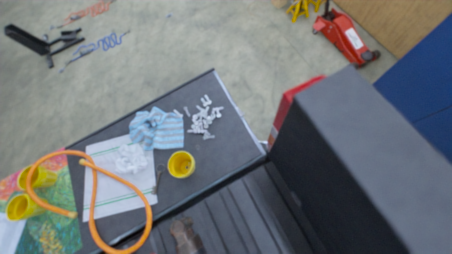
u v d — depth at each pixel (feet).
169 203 2.596
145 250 2.439
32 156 6.537
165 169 2.761
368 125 0.973
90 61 7.687
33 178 2.797
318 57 6.455
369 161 0.916
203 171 2.685
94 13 8.645
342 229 1.434
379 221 0.934
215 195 2.558
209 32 7.419
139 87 6.952
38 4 9.375
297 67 6.425
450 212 0.814
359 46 5.935
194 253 1.886
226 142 2.784
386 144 0.933
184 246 1.905
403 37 5.620
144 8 8.348
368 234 1.101
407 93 4.814
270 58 6.675
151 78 7.020
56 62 7.901
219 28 7.425
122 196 2.704
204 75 3.253
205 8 7.891
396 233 0.819
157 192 2.665
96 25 8.361
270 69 6.526
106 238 2.545
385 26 5.915
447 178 0.856
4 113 7.326
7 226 2.764
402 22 5.466
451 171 0.863
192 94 3.125
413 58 4.326
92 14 8.608
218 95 3.059
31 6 9.392
